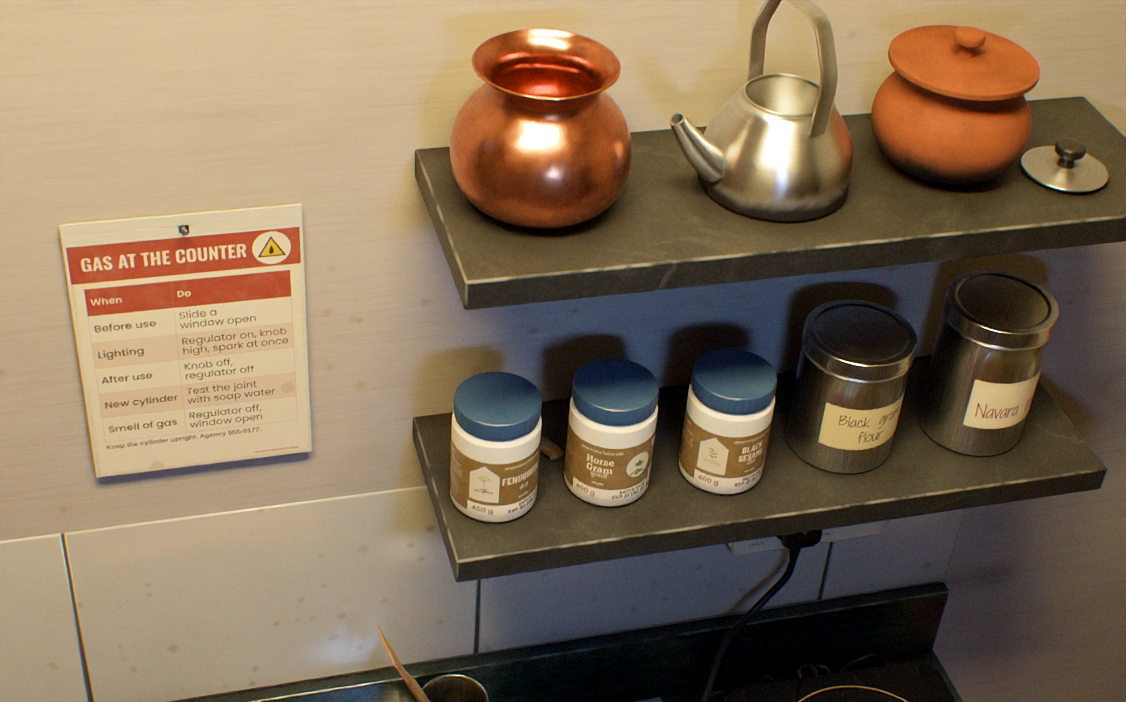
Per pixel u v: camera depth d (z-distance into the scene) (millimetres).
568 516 1613
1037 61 1650
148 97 1421
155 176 1469
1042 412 1793
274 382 1632
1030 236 1492
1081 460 1733
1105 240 1520
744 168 1439
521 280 1371
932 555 2083
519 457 1551
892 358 1611
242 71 1429
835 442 1664
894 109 1494
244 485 1717
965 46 1473
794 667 2119
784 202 1445
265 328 1590
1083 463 1729
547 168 1360
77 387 1586
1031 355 1650
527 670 1984
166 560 1749
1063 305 1873
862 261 1457
